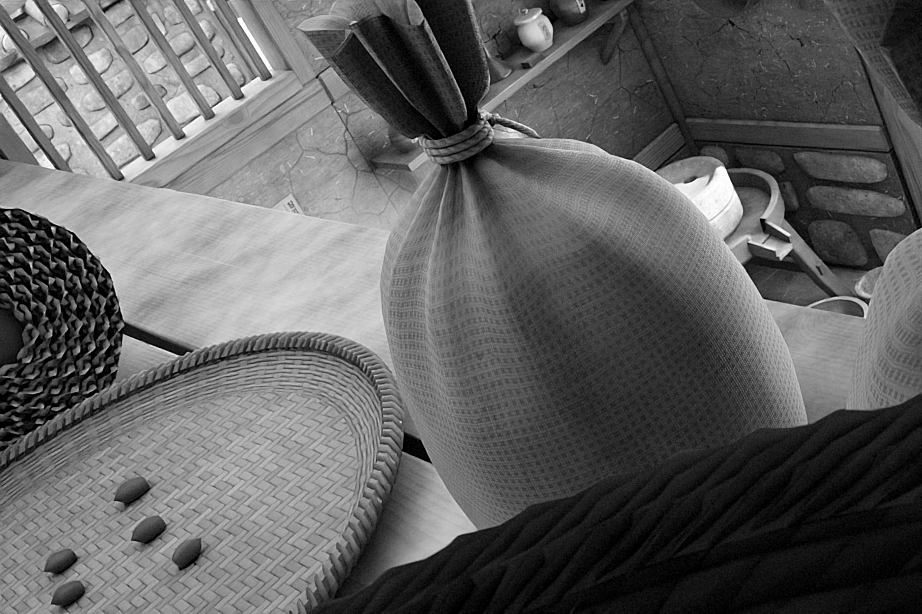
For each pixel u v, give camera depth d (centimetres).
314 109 374.7
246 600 77.7
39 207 174.5
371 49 52.8
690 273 57.7
